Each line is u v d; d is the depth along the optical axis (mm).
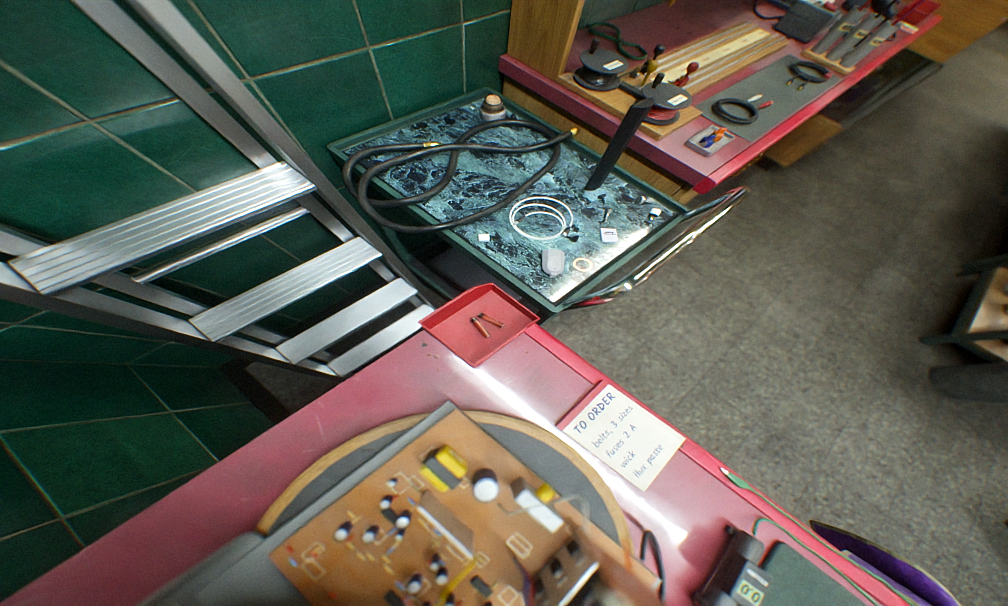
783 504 1114
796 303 1498
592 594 265
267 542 289
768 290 1510
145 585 301
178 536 318
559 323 1306
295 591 278
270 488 343
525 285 491
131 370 718
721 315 1418
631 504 379
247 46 397
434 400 402
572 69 667
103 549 308
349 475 319
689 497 390
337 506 297
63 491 436
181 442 642
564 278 518
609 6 740
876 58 866
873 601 363
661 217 602
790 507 1113
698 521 380
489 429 364
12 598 287
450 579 285
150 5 264
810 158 1998
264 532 302
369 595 274
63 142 366
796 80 757
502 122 644
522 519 310
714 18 850
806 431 1237
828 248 1678
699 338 1355
